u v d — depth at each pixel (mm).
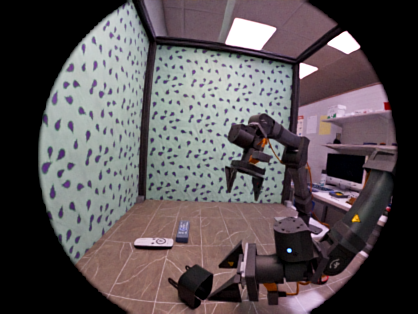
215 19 1749
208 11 1625
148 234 614
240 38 2102
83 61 380
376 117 1312
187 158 1019
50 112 293
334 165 1745
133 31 657
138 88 834
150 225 687
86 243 449
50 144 307
